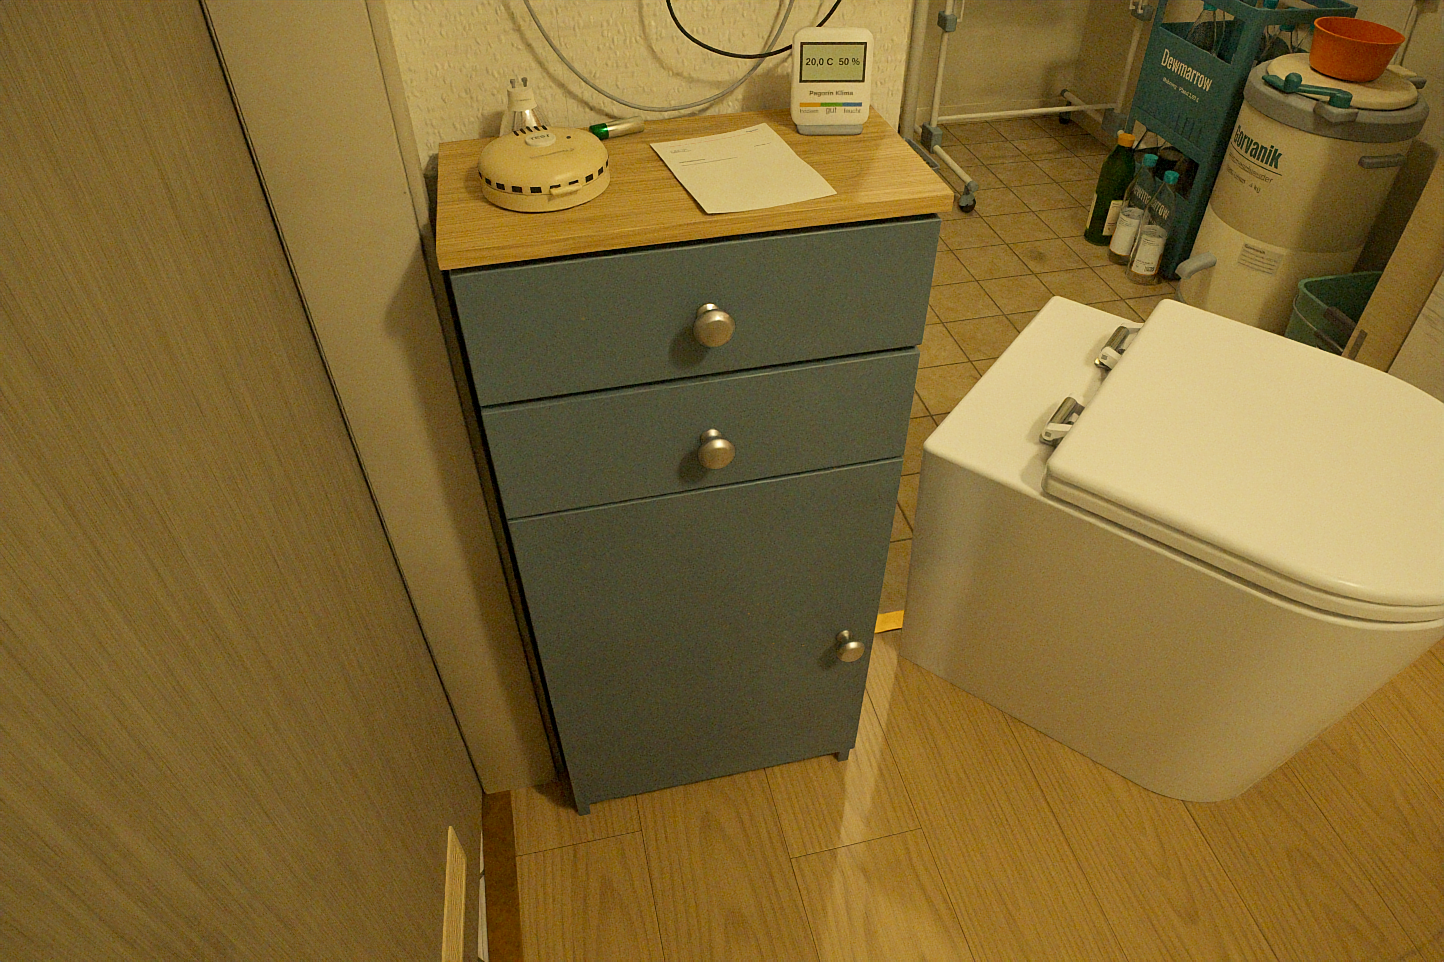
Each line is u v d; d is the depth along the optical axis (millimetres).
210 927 485
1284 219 1849
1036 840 1259
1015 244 2505
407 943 849
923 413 1959
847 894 1208
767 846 1259
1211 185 2181
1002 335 2176
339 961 669
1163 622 1065
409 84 792
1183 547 974
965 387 2026
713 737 1197
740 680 1124
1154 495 981
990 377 1225
